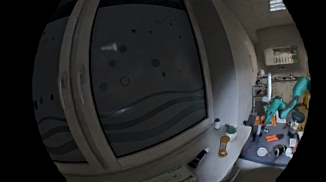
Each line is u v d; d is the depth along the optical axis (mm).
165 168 360
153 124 448
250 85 893
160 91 477
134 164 347
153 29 459
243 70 676
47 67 125
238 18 1023
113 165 284
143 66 431
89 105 270
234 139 444
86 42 252
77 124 224
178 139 500
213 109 732
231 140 442
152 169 355
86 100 263
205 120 637
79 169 153
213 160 347
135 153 370
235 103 557
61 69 183
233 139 439
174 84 524
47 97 129
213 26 571
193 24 610
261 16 1111
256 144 427
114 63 354
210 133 609
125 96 382
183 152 475
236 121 555
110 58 344
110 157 287
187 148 506
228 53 539
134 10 389
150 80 449
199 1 573
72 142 196
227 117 626
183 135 521
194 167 329
